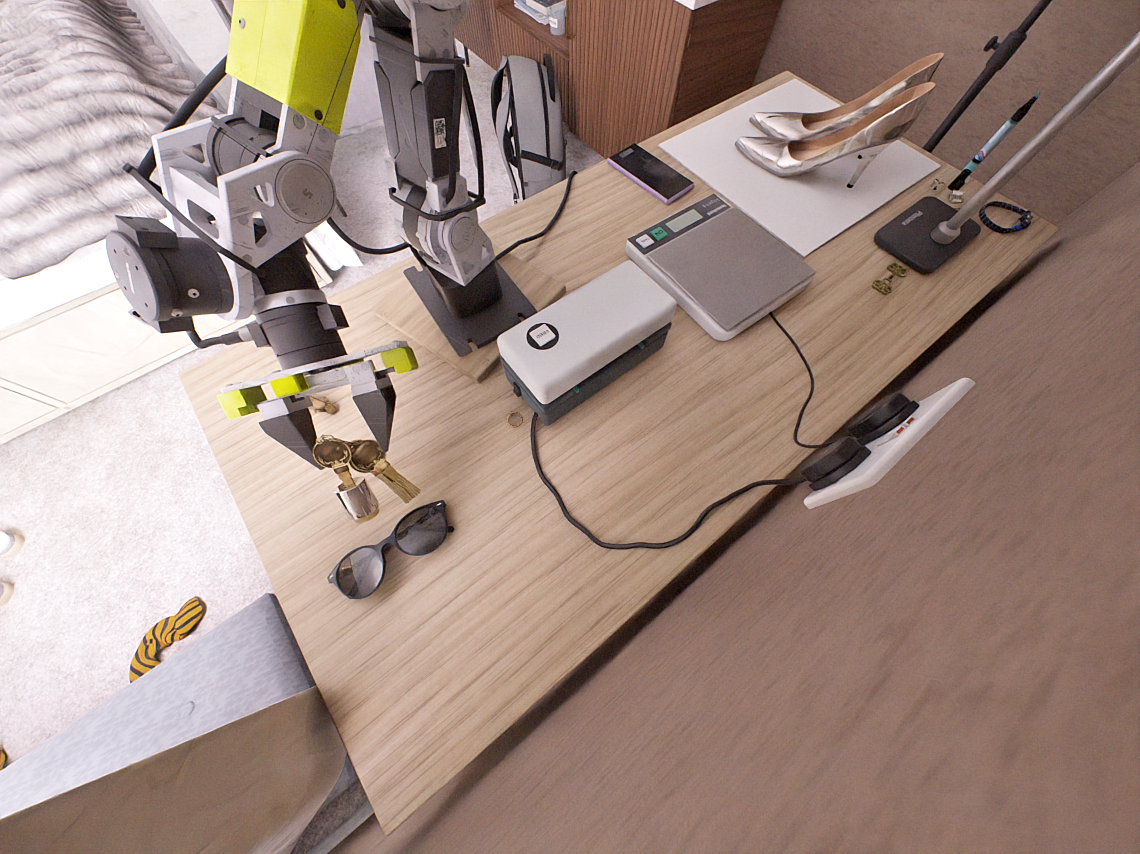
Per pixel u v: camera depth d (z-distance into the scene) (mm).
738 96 808
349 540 444
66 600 1090
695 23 1095
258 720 310
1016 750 76
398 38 307
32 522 1171
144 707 627
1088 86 446
